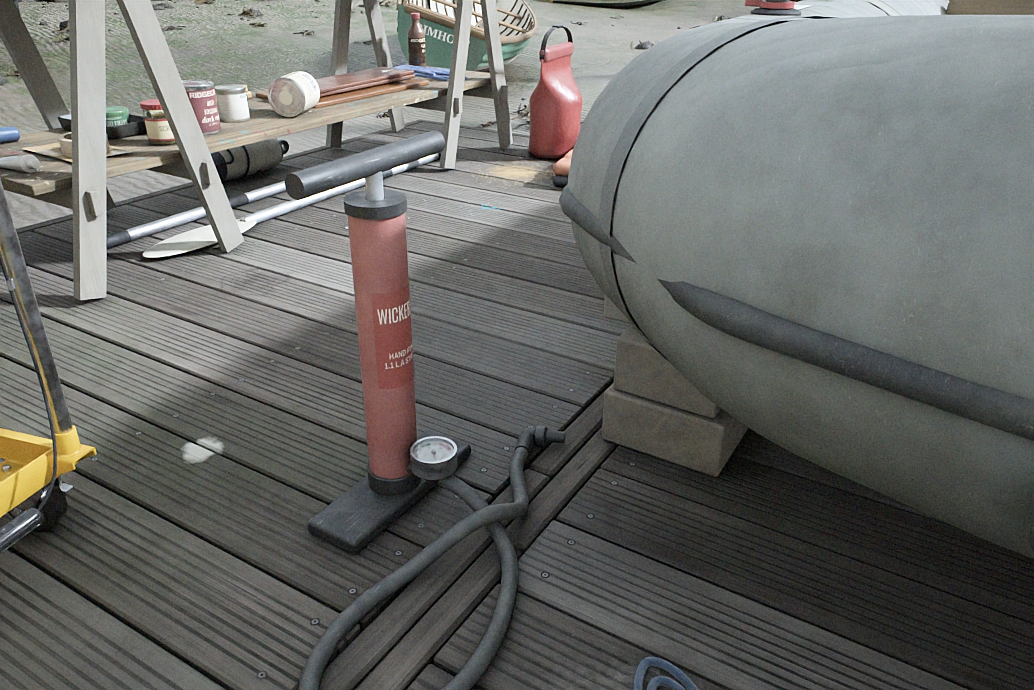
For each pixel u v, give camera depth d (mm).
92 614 983
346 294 1852
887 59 529
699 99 648
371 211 959
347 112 2387
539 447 1304
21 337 1645
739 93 602
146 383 1482
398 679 898
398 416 1100
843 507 1176
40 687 890
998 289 437
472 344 1630
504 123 3052
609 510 1162
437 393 1455
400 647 938
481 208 2448
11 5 2004
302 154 3019
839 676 909
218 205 2012
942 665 925
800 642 951
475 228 2277
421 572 1031
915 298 468
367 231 974
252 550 1083
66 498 1181
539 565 1060
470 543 1099
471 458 1275
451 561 1067
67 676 903
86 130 1683
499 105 2992
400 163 997
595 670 911
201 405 1414
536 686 891
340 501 1141
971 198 451
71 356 1574
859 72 532
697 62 714
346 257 2064
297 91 2260
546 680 898
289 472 1240
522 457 1240
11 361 1571
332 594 1012
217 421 1368
